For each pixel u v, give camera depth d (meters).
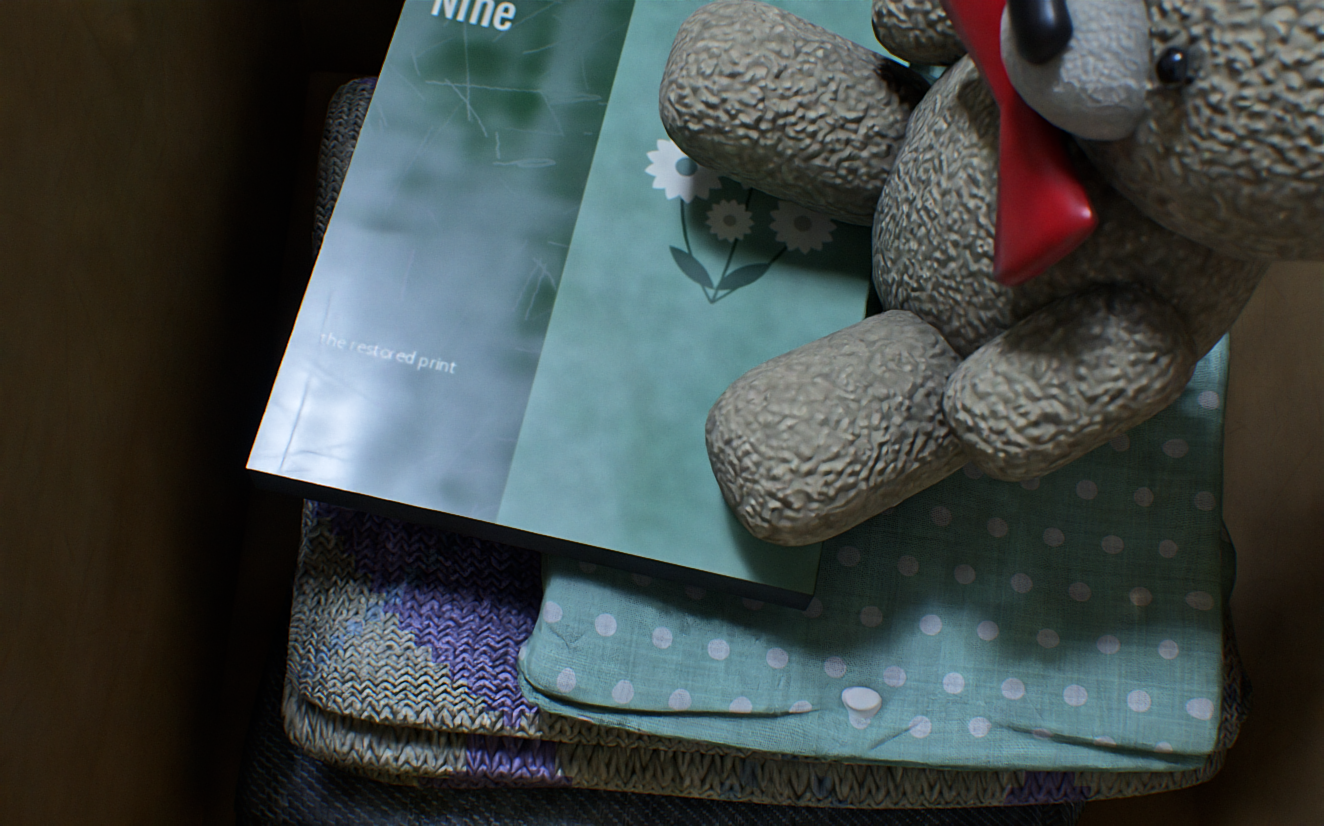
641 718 0.386
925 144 0.356
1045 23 0.270
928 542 0.408
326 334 0.390
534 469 0.381
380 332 0.391
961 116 0.343
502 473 0.380
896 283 0.371
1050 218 0.292
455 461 0.380
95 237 0.334
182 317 0.413
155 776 0.415
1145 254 0.317
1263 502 0.469
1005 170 0.307
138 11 0.356
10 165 0.282
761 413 0.344
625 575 0.392
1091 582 0.407
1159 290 0.321
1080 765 0.390
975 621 0.400
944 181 0.346
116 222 0.349
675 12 0.436
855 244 0.412
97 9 0.326
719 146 0.376
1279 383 0.463
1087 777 0.423
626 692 0.383
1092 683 0.391
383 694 0.403
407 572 0.412
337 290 0.395
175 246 0.401
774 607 0.398
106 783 0.369
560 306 0.398
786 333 0.400
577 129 0.419
